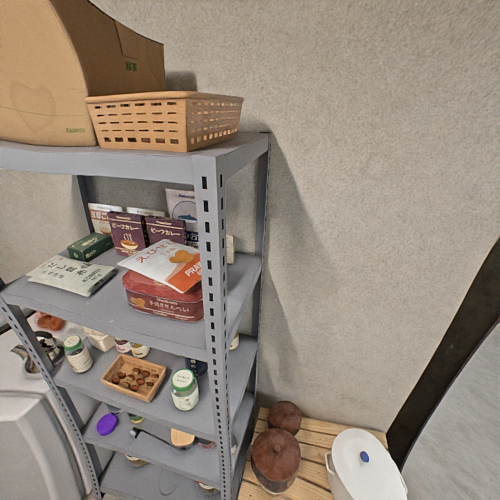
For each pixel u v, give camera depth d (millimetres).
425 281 863
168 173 412
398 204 776
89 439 1128
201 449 1102
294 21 628
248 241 969
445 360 988
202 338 620
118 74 499
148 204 1007
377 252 862
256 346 1126
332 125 726
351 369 1133
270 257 976
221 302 513
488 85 604
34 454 1046
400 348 1016
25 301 721
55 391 972
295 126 752
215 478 1009
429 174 714
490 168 666
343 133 728
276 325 1126
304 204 850
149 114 408
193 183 409
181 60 740
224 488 985
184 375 848
